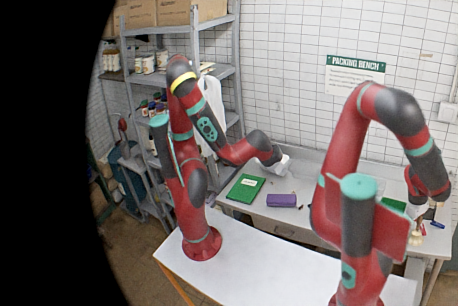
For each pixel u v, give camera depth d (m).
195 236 0.882
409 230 0.650
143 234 1.618
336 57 1.384
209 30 1.327
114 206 1.641
